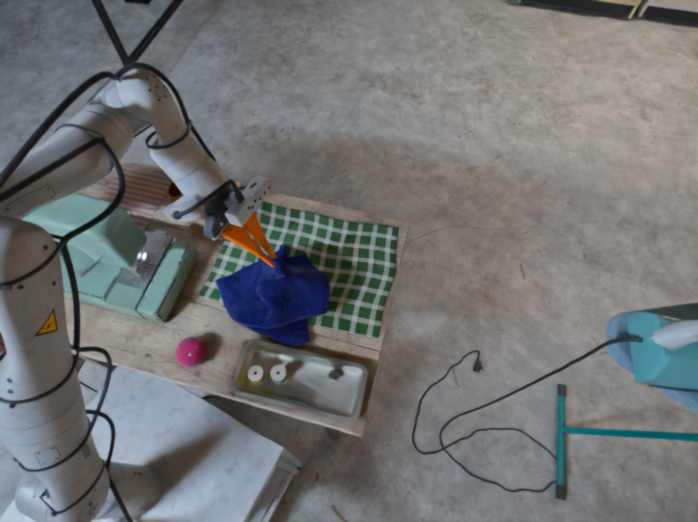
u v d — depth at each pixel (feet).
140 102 1.856
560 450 4.658
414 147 6.988
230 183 2.027
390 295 2.995
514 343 5.347
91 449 1.890
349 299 2.979
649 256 5.946
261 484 2.888
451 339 5.380
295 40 8.411
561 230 6.169
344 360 2.697
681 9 8.211
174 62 8.109
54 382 1.514
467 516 4.440
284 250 3.113
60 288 1.426
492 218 6.283
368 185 6.606
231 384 2.700
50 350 1.446
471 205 6.402
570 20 8.659
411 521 4.422
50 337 1.424
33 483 1.938
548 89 7.649
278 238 3.232
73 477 1.814
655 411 4.935
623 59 8.042
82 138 1.597
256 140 7.094
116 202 1.525
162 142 1.999
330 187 6.593
